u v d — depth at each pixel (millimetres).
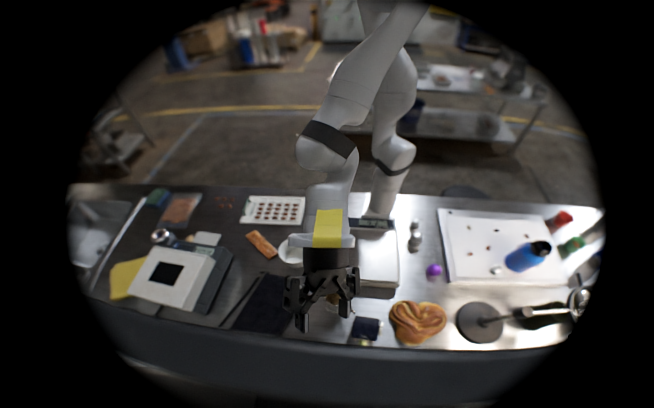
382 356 116
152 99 3736
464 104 3148
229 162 2444
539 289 662
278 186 2196
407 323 589
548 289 659
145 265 608
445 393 102
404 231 815
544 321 525
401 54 373
